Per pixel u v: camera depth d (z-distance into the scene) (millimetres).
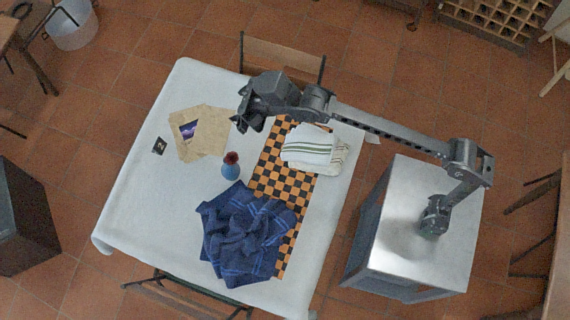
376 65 2615
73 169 2338
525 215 2234
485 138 2427
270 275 1378
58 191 2283
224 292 1375
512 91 2566
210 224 1380
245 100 1021
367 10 2795
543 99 2550
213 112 1631
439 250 1423
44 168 2338
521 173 2338
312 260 1413
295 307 1351
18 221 1734
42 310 2007
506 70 2632
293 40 2683
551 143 2419
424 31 2736
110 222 1456
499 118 2483
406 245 1432
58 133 2429
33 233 1861
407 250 1425
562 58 2703
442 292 1510
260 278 1390
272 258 1414
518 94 2558
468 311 2031
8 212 1712
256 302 1358
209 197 1503
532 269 2105
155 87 2548
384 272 1403
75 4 2705
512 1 2278
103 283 2087
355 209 2260
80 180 2312
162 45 2673
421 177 1529
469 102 2523
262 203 1477
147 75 2583
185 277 1393
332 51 2652
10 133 2431
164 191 1509
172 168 1544
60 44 2596
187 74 1700
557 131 2455
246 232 1435
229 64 2610
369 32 2718
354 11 2789
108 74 2591
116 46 2678
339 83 2560
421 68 2614
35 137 2419
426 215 1406
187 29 2722
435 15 2695
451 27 2760
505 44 2669
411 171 1538
